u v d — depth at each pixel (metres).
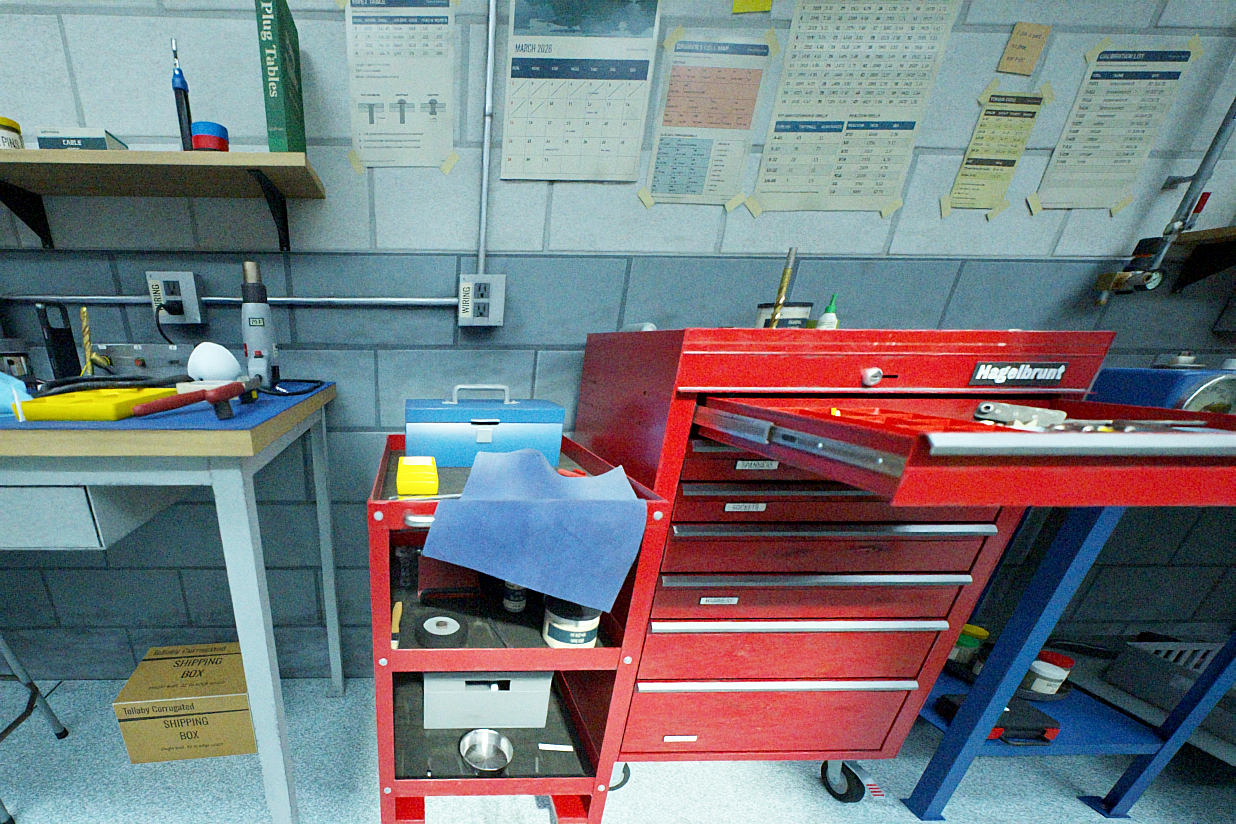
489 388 1.084
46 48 0.971
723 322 1.193
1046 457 0.454
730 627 0.945
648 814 1.143
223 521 0.655
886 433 0.483
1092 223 1.124
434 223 1.100
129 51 0.974
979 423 0.645
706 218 1.106
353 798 1.179
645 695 1.025
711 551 0.895
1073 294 1.183
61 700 1.491
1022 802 1.179
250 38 0.971
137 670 1.307
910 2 0.966
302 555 1.417
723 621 0.950
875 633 0.975
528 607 1.030
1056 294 1.183
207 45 0.973
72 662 1.550
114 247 1.108
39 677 1.570
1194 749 1.337
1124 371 0.851
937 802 1.116
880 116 1.037
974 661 1.283
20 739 1.345
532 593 1.087
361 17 0.960
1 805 1.082
